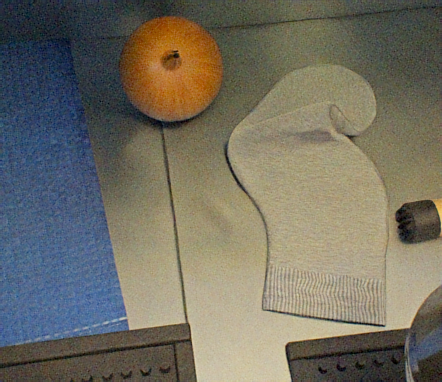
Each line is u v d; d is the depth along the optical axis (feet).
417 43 2.230
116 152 2.020
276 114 2.067
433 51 2.216
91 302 1.790
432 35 2.246
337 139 1.998
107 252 1.852
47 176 1.963
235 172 1.969
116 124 2.065
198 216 1.930
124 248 1.881
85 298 1.795
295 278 1.829
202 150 2.030
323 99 2.097
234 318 1.797
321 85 2.120
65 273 1.831
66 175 1.963
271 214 1.916
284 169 1.978
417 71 2.179
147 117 2.079
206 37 1.935
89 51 2.187
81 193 1.935
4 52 2.159
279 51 2.205
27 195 1.934
